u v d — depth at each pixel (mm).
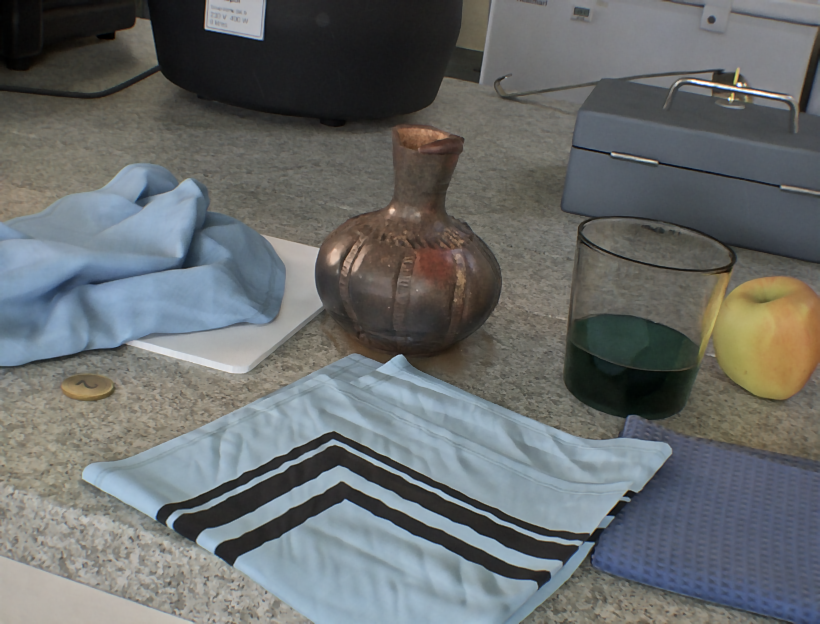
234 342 671
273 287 753
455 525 520
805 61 3816
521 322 766
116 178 858
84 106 1142
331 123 1191
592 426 640
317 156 1079
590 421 645
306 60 1108
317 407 610
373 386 644
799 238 964
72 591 1021
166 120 1131
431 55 1175
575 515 532
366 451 573
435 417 621
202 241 733
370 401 624
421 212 671
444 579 481
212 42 1119
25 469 527
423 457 575
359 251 665
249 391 626
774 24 3804
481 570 491
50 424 567
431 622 455
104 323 648
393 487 545
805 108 4110
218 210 899
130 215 786
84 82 1235
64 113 1108
